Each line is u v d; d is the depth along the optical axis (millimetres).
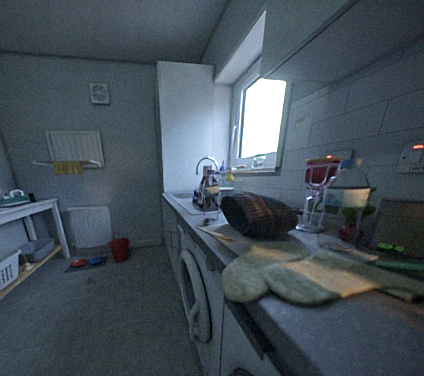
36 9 1076
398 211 283
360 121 474
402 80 393
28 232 1770
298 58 408
